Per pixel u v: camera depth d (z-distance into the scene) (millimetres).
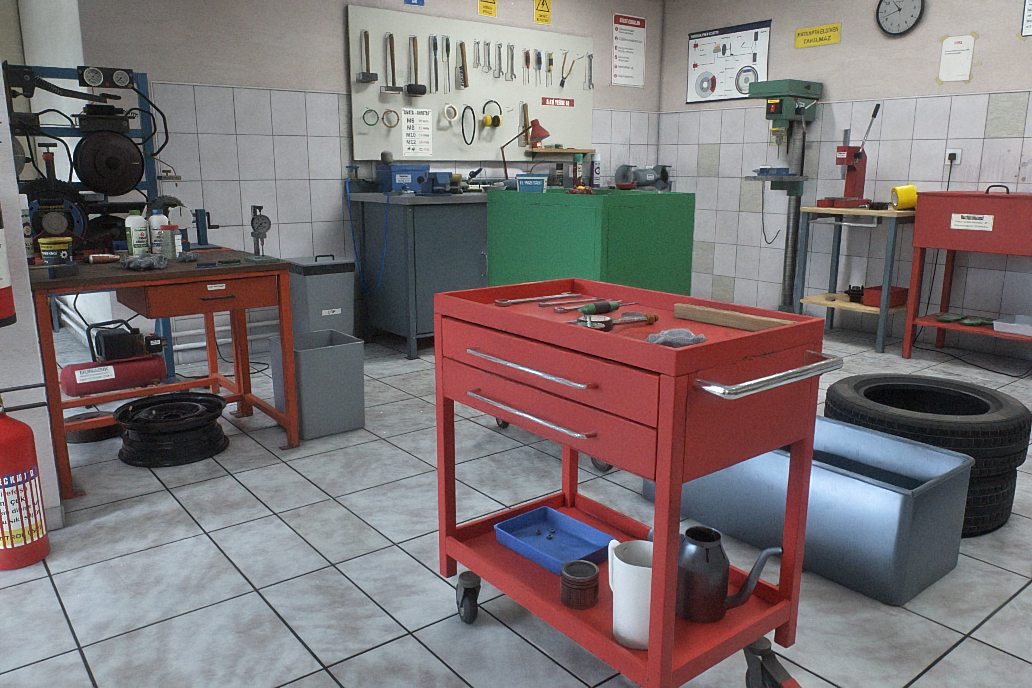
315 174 4482
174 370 3797
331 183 4552
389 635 1785
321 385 3037
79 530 2289
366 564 2103
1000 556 2149
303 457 2876
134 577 2030
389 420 3289
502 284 2970
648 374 1200
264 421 3271
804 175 5236
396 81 4657
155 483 2631
